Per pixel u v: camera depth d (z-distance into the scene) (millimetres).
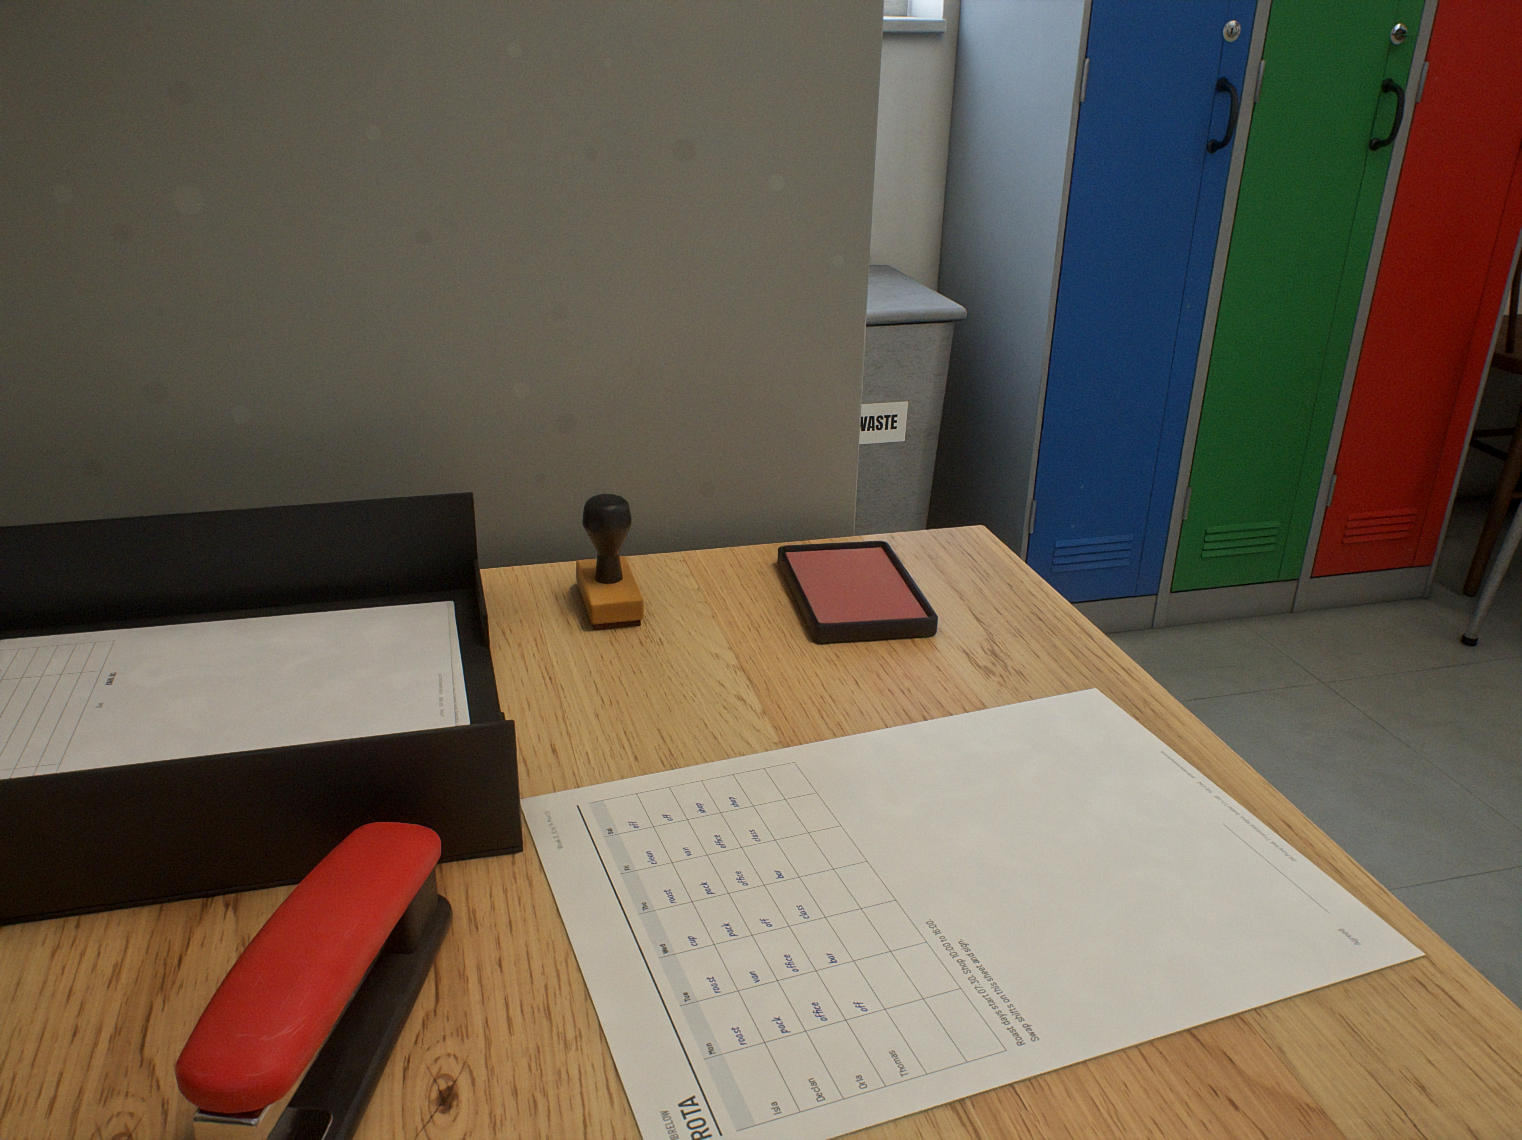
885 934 478
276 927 392
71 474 713
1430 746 2004
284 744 577
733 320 777
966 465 2395
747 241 760
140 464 720
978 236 2257
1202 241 2055
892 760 586
